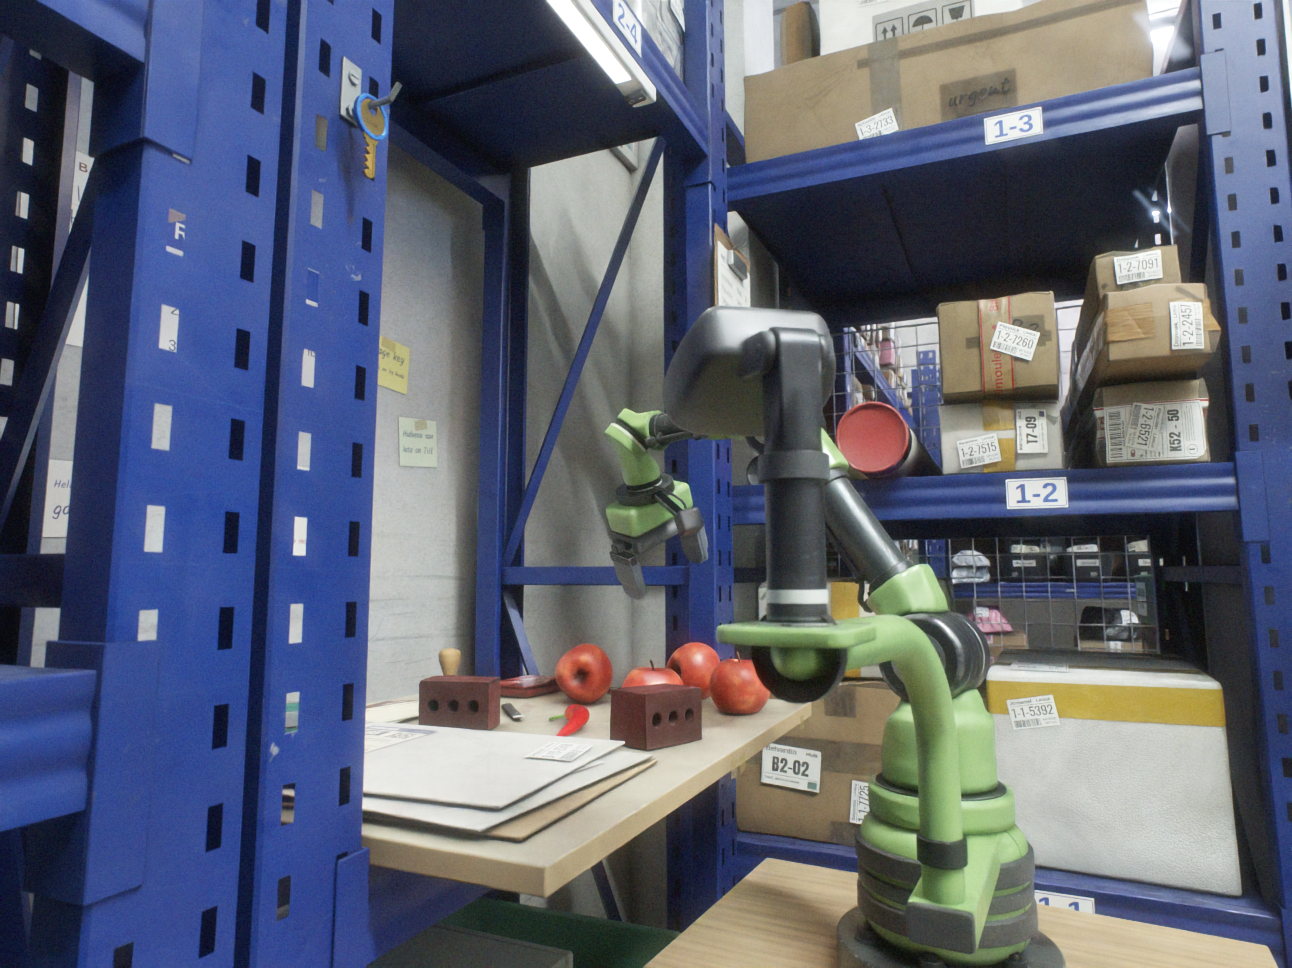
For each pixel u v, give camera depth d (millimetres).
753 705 947
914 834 650
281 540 465
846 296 1992
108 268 404
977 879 547
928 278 1868
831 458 775
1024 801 1123
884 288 1935
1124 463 1074
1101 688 1095
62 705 357
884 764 698
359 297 562
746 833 1263
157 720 392
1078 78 1209
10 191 710
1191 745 1044
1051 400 1136
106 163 415
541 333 1654
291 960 455
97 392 397
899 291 1955
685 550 1046
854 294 1977
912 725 671
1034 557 3385
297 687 469
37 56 803
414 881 552
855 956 653
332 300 510
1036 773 1120
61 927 364
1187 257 1640
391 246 1257
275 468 466
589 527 1798
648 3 1113
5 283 702
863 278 1869
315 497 489
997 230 1604
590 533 1801
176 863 397
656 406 1999
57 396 802
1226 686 1529
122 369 391
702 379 426
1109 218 1548
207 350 427
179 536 408
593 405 1845
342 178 522
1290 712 970
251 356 452
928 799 517
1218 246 1054
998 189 1431
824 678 397
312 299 1105
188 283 419
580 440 1781
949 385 1154
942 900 506
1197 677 1084
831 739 1227
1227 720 1538
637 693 771
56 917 367
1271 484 1002
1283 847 960
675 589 1355
